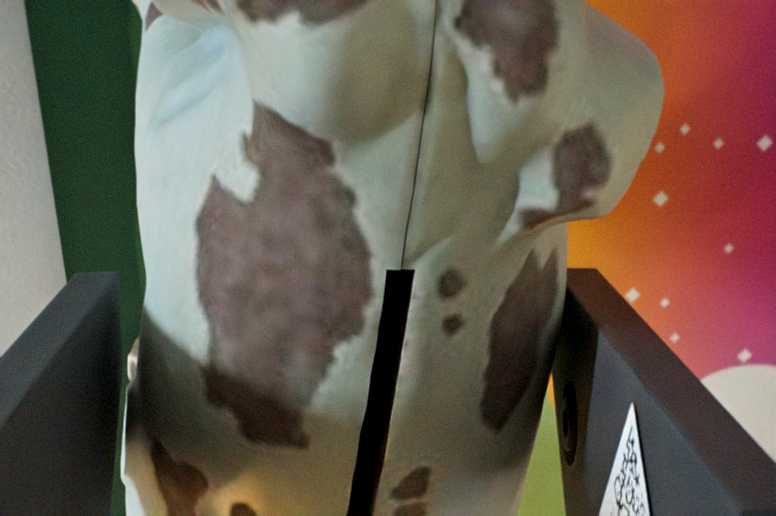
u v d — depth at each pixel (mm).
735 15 193
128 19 187
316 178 115
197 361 130
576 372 137
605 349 122
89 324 133
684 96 198
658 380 108
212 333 127
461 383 125
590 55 114
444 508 134
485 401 128
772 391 226
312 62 106
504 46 107
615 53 119
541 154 113
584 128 113
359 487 189
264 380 125
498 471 136
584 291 139
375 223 115
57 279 209
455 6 107
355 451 127
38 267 208
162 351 136
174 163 131
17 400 105
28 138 197
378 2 106
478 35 108
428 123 110
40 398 111
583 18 112
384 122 110
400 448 127
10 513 101
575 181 113
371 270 117
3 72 192
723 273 214
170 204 131
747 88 199
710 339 220
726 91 199
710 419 98
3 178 200
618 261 211
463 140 112
